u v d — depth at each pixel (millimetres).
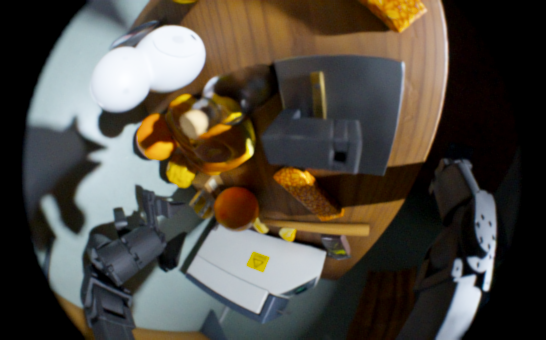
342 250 290
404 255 649
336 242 273
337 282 686
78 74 77
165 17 101
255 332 534
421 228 718
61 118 71
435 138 681
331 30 86
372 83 85
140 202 277
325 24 84
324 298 634
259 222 330
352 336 371
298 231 342
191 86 176
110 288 76
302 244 392
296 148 94
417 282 72
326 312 566
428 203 822
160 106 228
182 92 188
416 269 494
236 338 504
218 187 302
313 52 106
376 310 439
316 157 93
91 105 135
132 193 257
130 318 69
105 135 182
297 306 631
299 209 275
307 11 80
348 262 388
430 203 814
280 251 361
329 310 571
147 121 187
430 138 102
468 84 288
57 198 74
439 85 67
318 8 75
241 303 269
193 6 91
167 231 349
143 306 218
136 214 265
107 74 50
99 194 177
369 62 76
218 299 280
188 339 276
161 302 281
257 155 221
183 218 403
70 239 88
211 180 282
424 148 112
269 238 395
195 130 76
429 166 827
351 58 80
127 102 76
